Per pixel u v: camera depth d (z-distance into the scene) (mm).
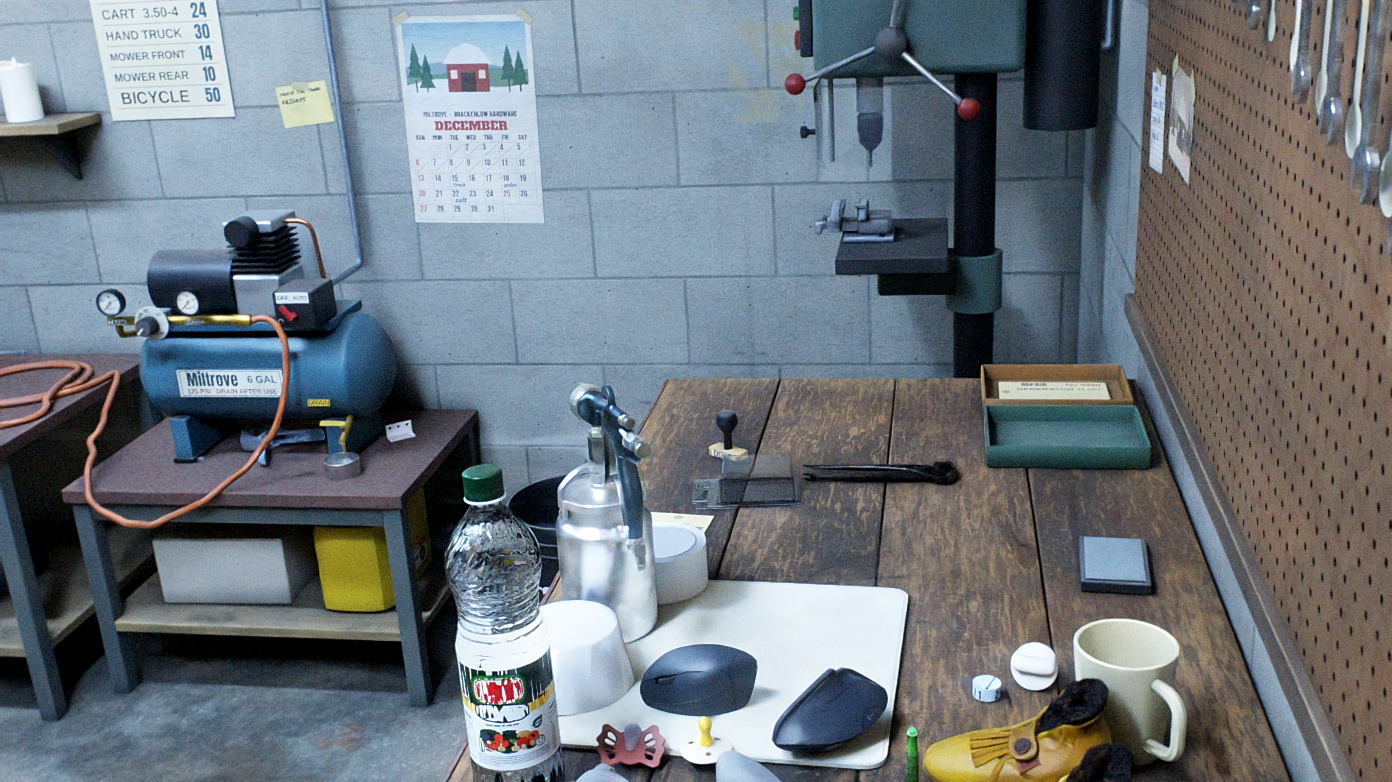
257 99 3099
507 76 2984
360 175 3119
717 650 1254
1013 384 2006
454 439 3109
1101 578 1440
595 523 1343
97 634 3376
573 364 3188
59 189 3257
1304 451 1046
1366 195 836
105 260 3300
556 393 3220
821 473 1777
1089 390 1965
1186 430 1500
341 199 3146
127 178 3218
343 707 2999
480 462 3315
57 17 3113
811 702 1186
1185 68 1564
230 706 3029
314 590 3134
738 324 3088
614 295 3114
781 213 2987
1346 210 938
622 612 1369
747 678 1253
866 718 1188
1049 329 2974
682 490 1750
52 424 2973
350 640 3276
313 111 3085
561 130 3006
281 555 3039
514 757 1117
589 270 3104
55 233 3298
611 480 1350
